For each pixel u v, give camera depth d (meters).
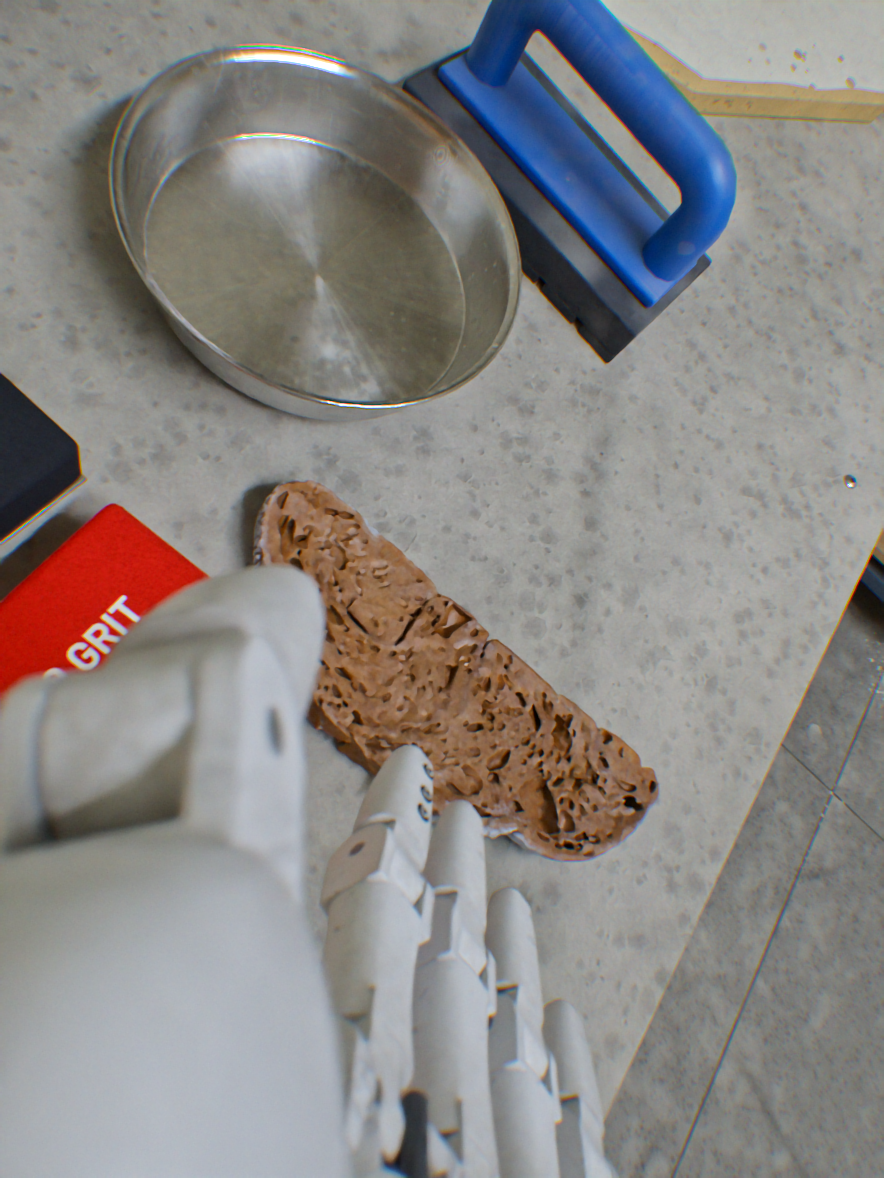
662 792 0.309
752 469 0.381
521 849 0.280
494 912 0.161
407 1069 0.093
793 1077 1.258
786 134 0.474
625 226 0.351
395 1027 0.093
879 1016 1.354
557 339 0.357
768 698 0.344
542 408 0.342
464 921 0.134
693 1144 1.165
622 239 0.348
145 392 0.276
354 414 0.278
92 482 0.260
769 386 0.403
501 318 0.298
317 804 0.258
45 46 0.300
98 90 0.303
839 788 1.466
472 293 0.323
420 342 0.312
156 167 0.281
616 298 0.344
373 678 0.264
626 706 0.314
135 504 0.263
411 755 0.155
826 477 0.400
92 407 0.267
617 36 0.302
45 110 0.292
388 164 0.326
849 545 0.392
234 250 0.292
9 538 0.244
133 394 0.274
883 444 0.425
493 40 0.326
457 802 0.170
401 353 0.307
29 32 0.299
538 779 0.277
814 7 0.496
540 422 0.339
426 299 0.320
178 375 0.282
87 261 0.281
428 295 0.321
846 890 1.404
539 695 0.285
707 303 0.403
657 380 0.374
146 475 0.267
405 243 0.324
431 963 0.123
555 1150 0.116
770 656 0.351
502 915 0.158
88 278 0.280
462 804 0.169
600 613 0.323
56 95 0.296
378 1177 0.069
